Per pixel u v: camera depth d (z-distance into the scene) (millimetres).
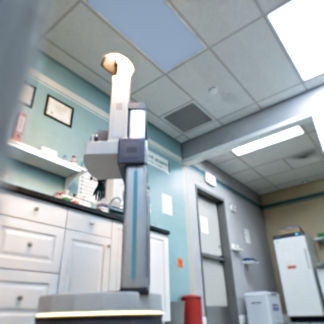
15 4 280
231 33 3050
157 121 4396
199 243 4475
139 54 3269
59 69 3340
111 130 1764
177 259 3935
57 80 3266
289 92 3887
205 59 3353
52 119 3046
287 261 5717
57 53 3230
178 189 4485
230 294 4864
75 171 2830
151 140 4329
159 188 4116
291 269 5624
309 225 6280
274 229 6711
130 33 3023
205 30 3011
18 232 1802
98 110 3635
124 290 1352
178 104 4055
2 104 240
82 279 2036
